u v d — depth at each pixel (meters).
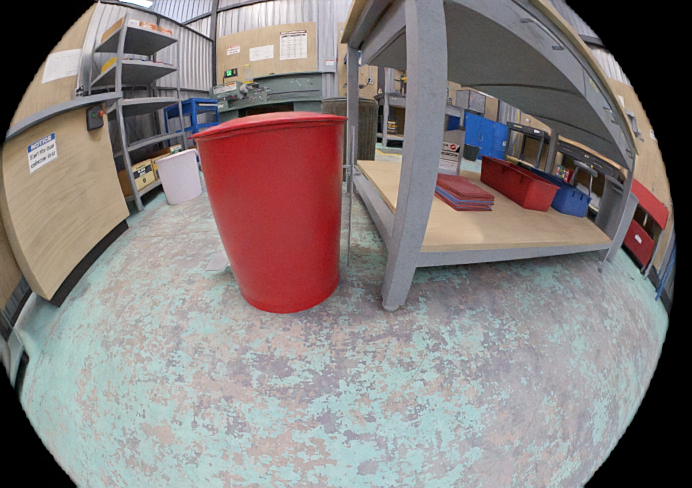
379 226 0.544
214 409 0.299
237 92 2.462
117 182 0.801
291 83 2.807
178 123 2.079
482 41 0.228
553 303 0.458
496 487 0.115
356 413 0.314
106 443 0.124
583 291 0.463
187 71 1.860
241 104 2.644
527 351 0.354
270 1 1.751
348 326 0.482
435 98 0.236
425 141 0.279
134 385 0.288
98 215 0.678
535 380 0.282
